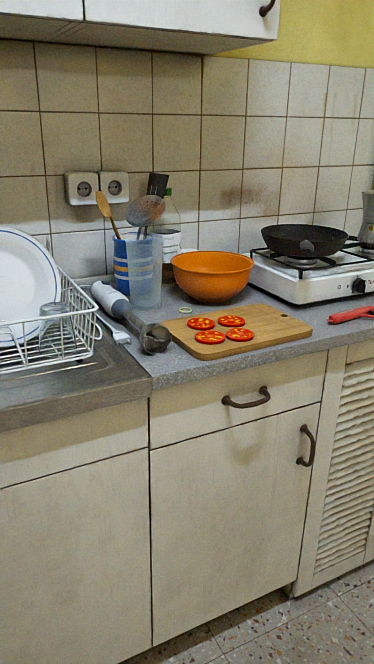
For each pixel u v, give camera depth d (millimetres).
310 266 1390
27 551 962
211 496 1143
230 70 1421
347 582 1542
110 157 1354
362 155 1746
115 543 1059
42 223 1333
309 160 1652
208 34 1070
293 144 1603
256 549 1291
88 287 1416
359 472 1391
